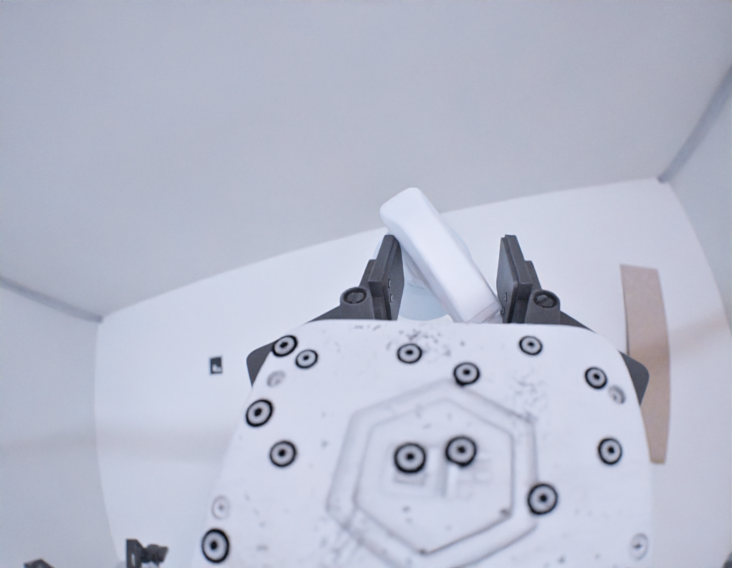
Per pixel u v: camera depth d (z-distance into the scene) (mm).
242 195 464
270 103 315
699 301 405
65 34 118
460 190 545
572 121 377
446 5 216
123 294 683
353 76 300
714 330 374
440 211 605
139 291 689
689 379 370
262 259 672
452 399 59
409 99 343
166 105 269
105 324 773
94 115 232
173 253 570
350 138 396
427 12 225
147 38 180
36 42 99
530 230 557
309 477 51
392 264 128
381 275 118
